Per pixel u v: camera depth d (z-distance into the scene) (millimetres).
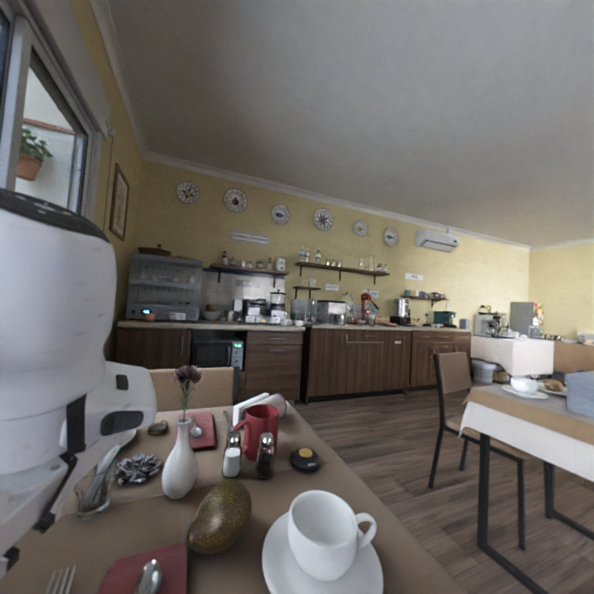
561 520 1369
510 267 5187
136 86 1877
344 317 2942
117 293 2223
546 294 5131
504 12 1277
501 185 2947
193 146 2575
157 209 2785
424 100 1837
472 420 1217
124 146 2078
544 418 986
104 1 1329
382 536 392
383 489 1533
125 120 2048
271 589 293
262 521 405
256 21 1391
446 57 1520
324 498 381
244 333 2573
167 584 298
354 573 325
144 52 1610
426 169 2718
